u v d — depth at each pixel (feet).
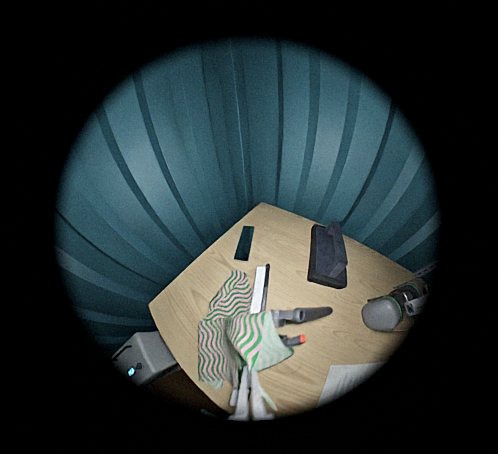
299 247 1.088
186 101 0.577
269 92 0.700
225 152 1.577
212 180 1.551
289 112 0.759
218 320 0.582
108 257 0.601
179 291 0.798
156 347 0.661
